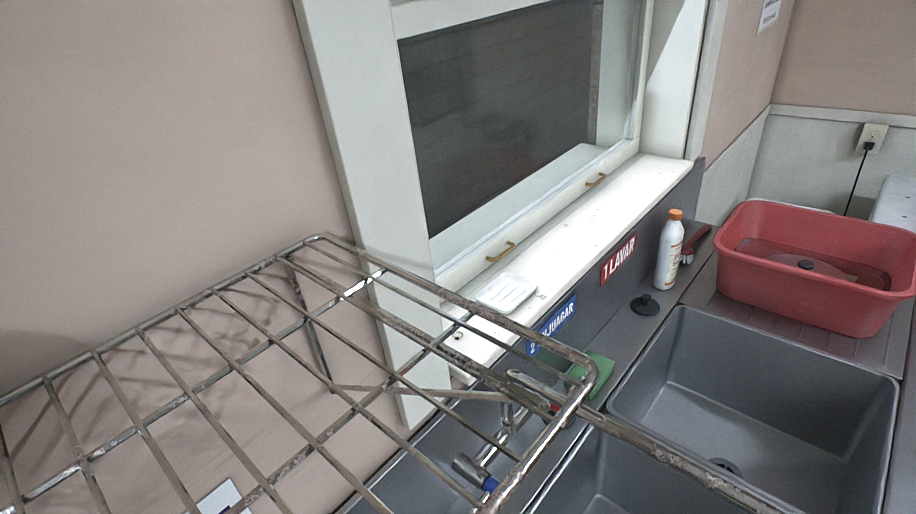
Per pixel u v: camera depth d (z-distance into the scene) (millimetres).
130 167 336
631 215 1066
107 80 312
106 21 303
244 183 401
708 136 1437
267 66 387
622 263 1118
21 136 289
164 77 335
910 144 1760
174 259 377
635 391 1093
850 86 1798
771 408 1157
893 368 968
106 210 333
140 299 366
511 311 820
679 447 867
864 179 1901
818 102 1886
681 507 916
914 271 991
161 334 386
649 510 988
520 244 1016
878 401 975
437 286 362
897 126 1761
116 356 365
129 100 324
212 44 352
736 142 1703
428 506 763
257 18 371
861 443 1014
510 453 236
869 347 1021
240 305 432
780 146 2045
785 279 1074
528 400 271
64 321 333
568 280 887
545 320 892
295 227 451
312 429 546
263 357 467
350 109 438
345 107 433
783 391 1115
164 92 338
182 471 436
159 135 344
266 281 444
